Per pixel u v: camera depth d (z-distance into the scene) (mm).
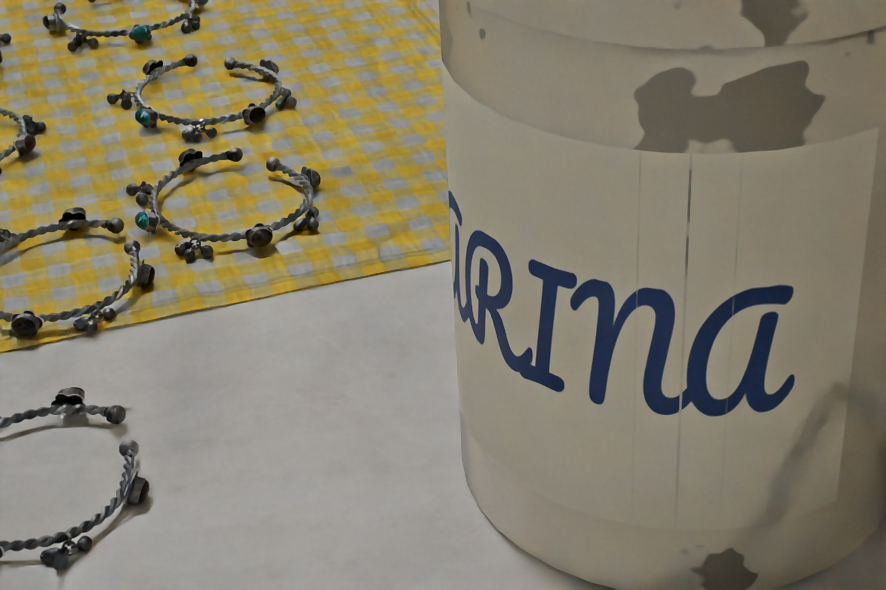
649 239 367
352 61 730
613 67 347
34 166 656
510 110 371
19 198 634
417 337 538
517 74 364
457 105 393
